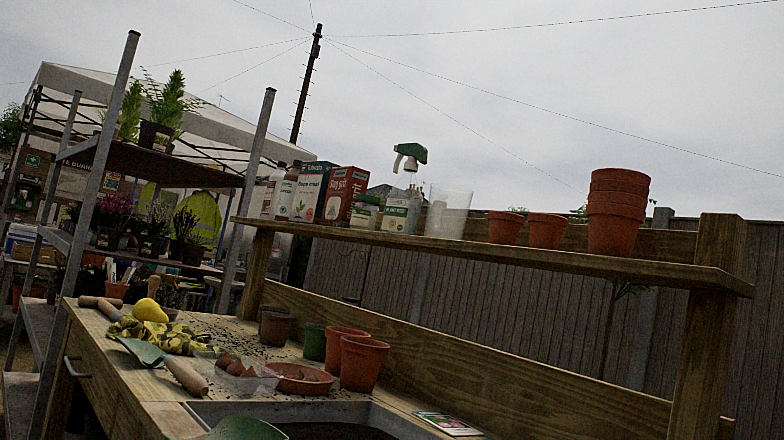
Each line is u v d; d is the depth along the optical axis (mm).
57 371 1396
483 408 983
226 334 1403
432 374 1101
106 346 997
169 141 1946
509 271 4043
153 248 1885
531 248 807
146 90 1911
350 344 1055
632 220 755
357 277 5518
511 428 928
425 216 1227
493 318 4059
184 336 1100
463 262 4427
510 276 4024
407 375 1157
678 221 3150
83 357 1199
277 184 1653
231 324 1589
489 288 4155
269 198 1657
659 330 3097
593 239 777
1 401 2631
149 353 963
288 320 1380
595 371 3344
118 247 1982
